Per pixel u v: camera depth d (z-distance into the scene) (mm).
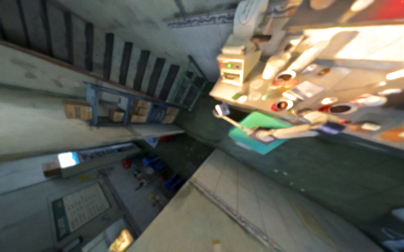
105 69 1630
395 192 977
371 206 1065
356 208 1121
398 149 533
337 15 299
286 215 873
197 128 2166
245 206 799
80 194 1950
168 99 1974
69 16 1240
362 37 426
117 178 2541
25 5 1196
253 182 1208
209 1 514
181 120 2390
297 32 501
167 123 2232
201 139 2146
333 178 1186
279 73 674
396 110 508
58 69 1364
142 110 1522
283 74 670
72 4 1032
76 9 1101
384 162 988
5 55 1059
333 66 596
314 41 512
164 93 1882
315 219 967
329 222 1005
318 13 318
